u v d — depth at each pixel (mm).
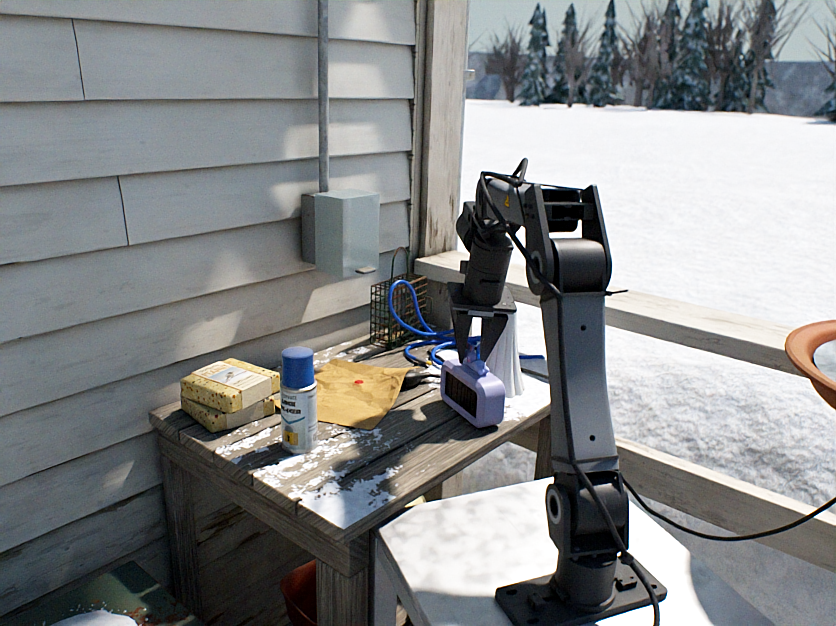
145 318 1102
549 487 768
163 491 1203
